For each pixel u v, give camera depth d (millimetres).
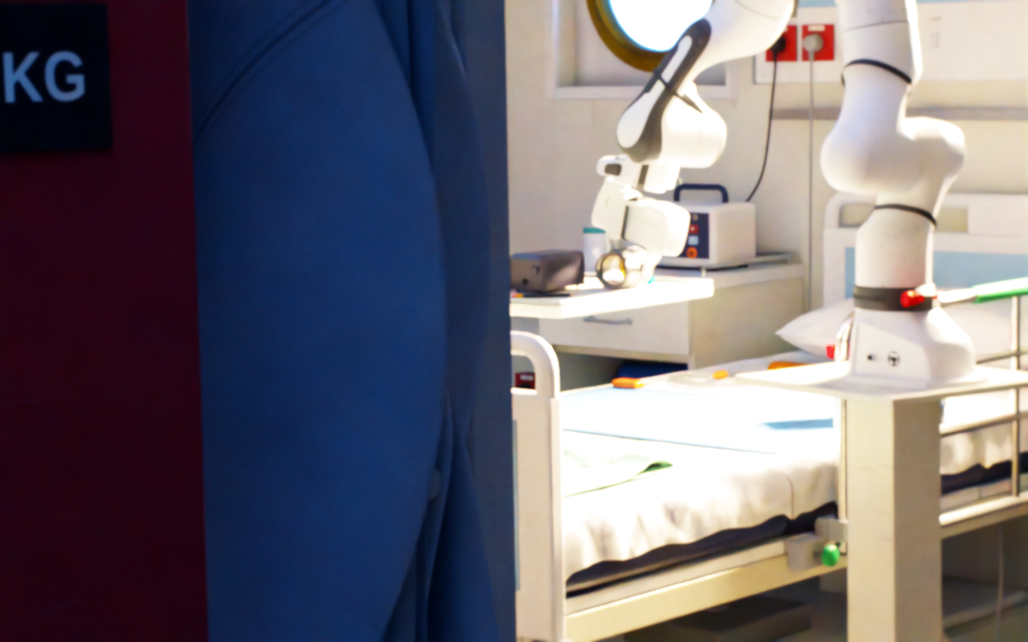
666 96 3919
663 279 4256
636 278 4134
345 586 1303
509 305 1645
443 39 1454
